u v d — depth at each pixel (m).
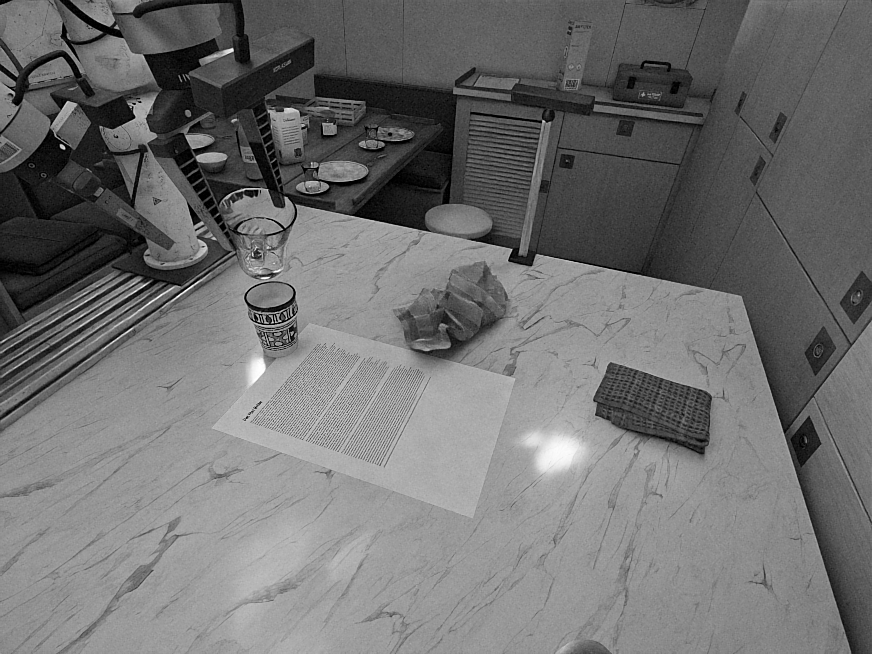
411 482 0.675
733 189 1.537
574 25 2.159
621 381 0.835
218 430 0.730
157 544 0.588
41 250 1.661
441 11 2.547
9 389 0.727
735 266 1.376
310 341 0.906
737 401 0.836
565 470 0.704
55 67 1.971
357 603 0.546
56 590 0.541
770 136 1.335
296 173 1.769
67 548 0.579
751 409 0.822
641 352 0.929
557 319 1.002
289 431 0.735
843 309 0.841
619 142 2.275
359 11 2.665
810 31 1.233
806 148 1.112
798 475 0.862
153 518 0.614
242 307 0.980
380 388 0.817
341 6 2.677
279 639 0.514
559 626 0.538
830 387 0.829
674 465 0.721
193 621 0.523
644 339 0.962
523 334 0.956
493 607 0.550
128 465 0.674
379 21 2.664
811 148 1.088
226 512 0.626
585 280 1.131
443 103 2.735
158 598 0.540
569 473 0.700
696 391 0.813
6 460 0.670
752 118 1.512
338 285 1.062
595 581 0.579
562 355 0.910
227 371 0.832
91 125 2.098
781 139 1.260
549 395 0.824
